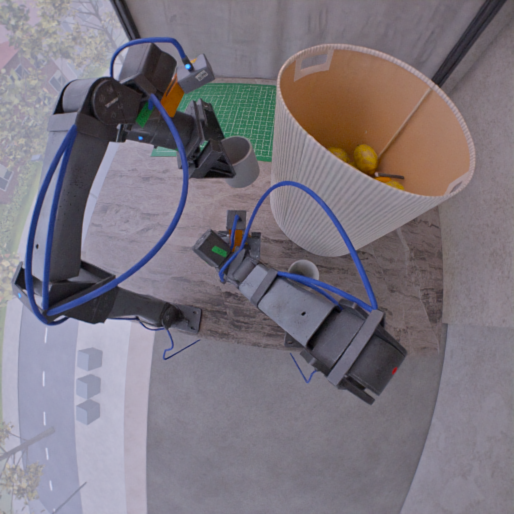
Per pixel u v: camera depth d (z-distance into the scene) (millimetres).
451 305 672
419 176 451
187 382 1383
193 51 682
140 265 181
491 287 495
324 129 589
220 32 596
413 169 472
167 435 1296
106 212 685
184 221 673
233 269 426
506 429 659
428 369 1368
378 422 1301
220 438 1299
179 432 1304
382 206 296
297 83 384
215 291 632
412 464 1199
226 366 1408
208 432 1308
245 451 1278
